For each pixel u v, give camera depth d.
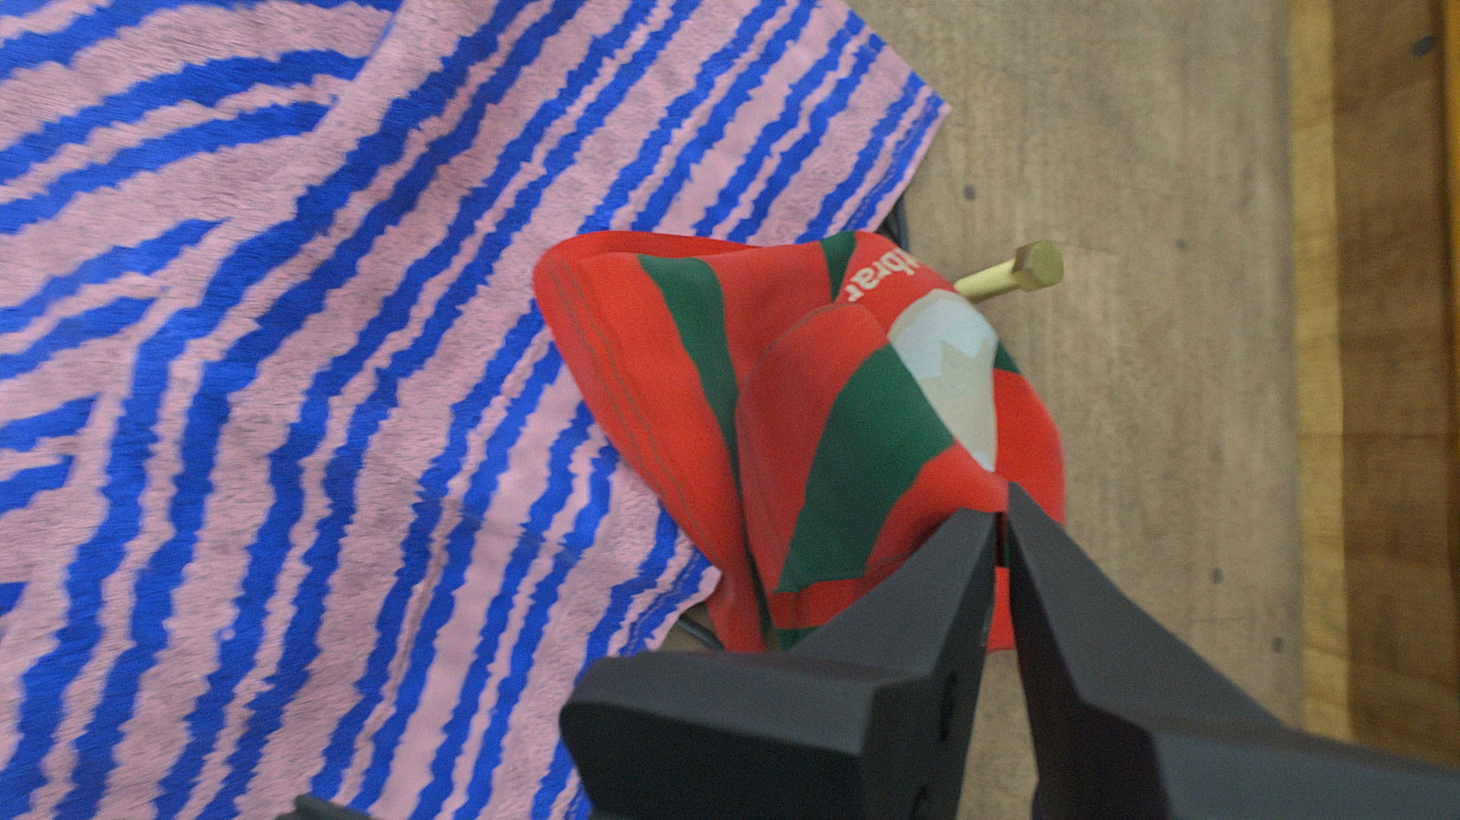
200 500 0.139
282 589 0.148
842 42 0.235
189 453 0.135
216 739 0.149
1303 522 0.316
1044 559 0.087
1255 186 0.316
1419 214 0.281
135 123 0.139
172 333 0.128
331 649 0.157
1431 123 0.279
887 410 0.117
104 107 0.139
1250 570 0.302
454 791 0.180
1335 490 0.304
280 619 0.148
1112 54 0.287
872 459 0.118
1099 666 0.066
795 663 0.062
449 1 0.155
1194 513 0.291
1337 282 0.308
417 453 0.154
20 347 0.145
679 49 0.212
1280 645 0.307
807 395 0.130
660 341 0.169
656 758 0.055
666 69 0.210
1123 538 0.276
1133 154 0.289
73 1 0.135
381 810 0.174
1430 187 0.278
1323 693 0.305
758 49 0.221
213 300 0.131
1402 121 0.288
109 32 0.135
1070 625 0.073
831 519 0.136
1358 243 0.301
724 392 0.186
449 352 0.171
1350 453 0.299
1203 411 0.296
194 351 0.129
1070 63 0.278
